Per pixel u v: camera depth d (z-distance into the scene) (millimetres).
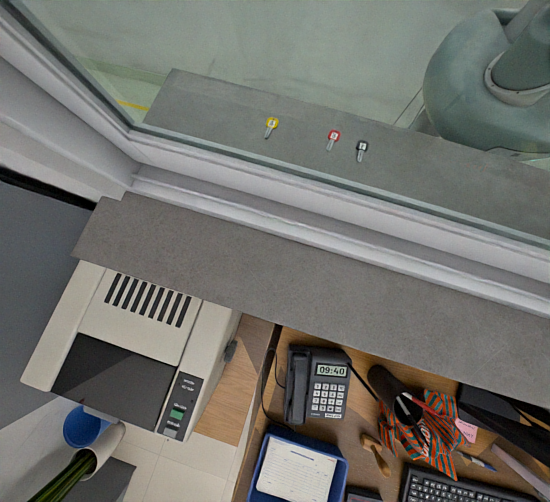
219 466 993
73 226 329
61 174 165
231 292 203
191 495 966
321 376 367
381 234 196
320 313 199
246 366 415
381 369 397
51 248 307
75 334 272
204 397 273
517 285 186
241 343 425
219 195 203
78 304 277
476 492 353
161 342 268
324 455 367
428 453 330
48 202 285
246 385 408
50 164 152
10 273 267
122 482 906
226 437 388
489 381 187
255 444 386
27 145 136
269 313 199
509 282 187
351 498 355
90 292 281
